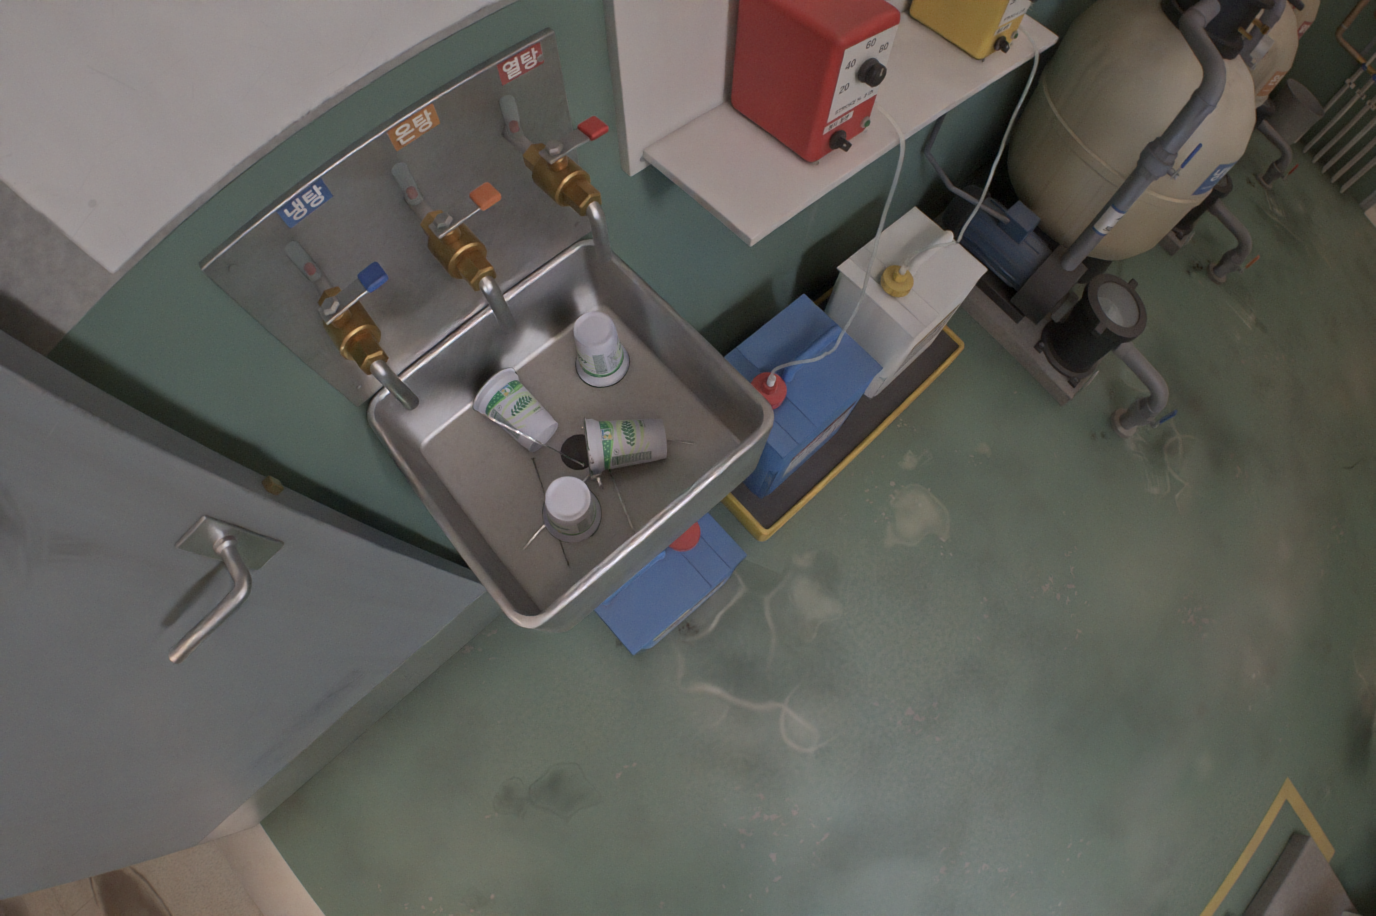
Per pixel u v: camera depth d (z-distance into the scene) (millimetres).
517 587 733
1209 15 838
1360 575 1422
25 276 282
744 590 1461
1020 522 1509
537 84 511
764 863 1256
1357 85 1656
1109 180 1280
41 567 324
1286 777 1233
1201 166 1108
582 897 1228
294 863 1219
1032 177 1501
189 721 652
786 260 1340
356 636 889
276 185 409
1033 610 1436
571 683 1391
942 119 1254
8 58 124
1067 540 1492
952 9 713
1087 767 1300
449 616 1159
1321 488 1527
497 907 1213
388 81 413
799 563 1481
